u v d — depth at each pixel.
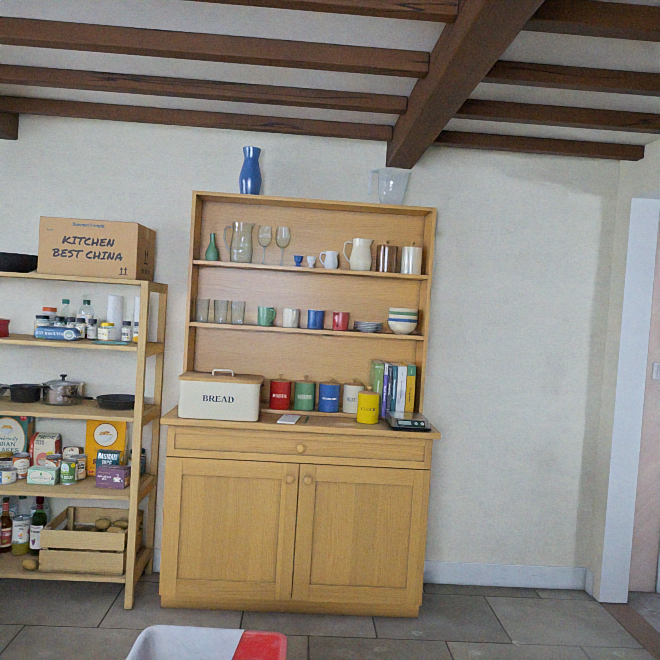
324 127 2.976
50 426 3.224
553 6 1.708
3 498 3.057
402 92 2.535
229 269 3.204
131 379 3.233
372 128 2.987
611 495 3.218
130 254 2.828
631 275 3.175
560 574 3.361
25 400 3.024
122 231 2.823
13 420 3.101
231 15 1.946
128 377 3.231
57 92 2.816
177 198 3.205
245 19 1.968
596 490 3.338
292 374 3.241
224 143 3.204
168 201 3.204
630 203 3.167
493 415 3.325
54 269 2.816
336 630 2.792
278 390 3.056
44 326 2.943
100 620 2.751
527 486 3.350
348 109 2.609
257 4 1.728
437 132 2.545
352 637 2.743
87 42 2.066
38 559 3.001
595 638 2.865
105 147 3.179
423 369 3.076
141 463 3.143
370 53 2.109
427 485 2.856
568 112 2.571
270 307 3.085
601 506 3.274
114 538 2.872
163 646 1.639
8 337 2.905
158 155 3.192
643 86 2.176
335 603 2.926
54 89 2.777
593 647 2.784
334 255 3.109
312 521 2.839
